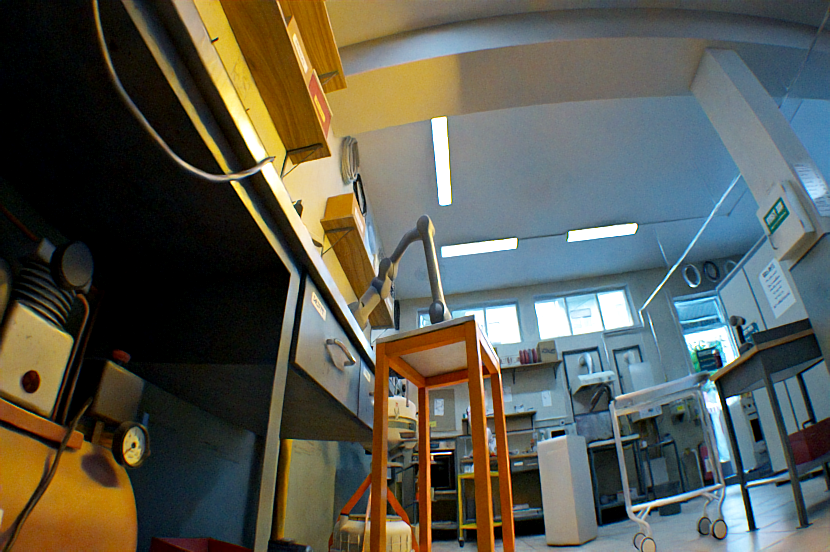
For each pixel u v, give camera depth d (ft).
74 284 1.091
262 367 2.067
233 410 3.271
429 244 4.296
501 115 10.791
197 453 3.470
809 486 4.836
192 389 2.732
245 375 2.235
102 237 2.065
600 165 12.095
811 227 4.082
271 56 5.043
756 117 5.370
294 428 3.803
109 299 2.530
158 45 1.039
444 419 16.567
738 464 4.806
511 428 15.673
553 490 9.451
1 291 0.803
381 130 11.404
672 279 16.868
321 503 6.783
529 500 13.973
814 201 4.131
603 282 17.920
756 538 3.695
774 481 3.814
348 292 10.163
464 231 15.425
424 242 4.342
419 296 20.008
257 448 4.734
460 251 16.103
